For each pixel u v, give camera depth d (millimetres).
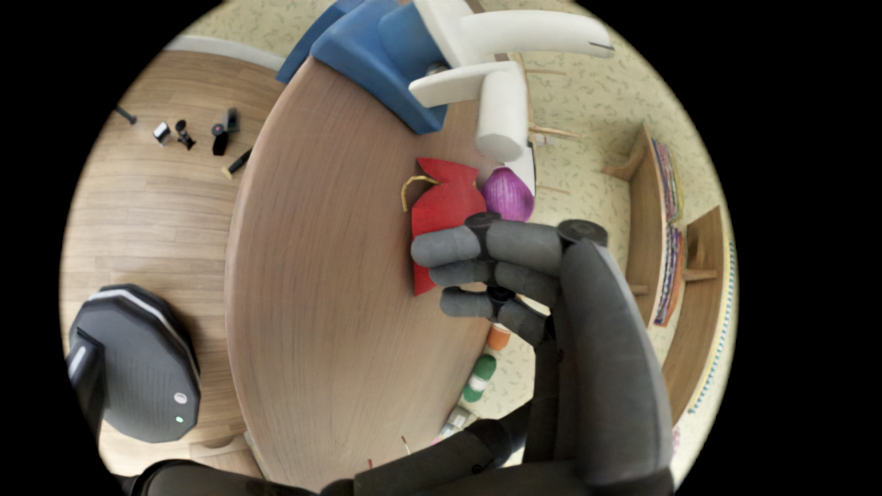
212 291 511
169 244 323
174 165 231
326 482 159
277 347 83
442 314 226
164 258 317
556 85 204
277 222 67
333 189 80
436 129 90
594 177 375
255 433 78
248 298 66
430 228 119
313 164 68
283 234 70
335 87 54
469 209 138
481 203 154
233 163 401
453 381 435
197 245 419
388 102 72
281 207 65
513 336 621
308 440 117
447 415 646
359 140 78
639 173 182
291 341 89
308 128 58
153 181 184
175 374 272
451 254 63
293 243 75
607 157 308
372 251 113
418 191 125
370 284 121
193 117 189
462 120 135
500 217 54
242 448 597
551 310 55
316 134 62
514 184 157
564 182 464
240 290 62
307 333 95
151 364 200
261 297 71
